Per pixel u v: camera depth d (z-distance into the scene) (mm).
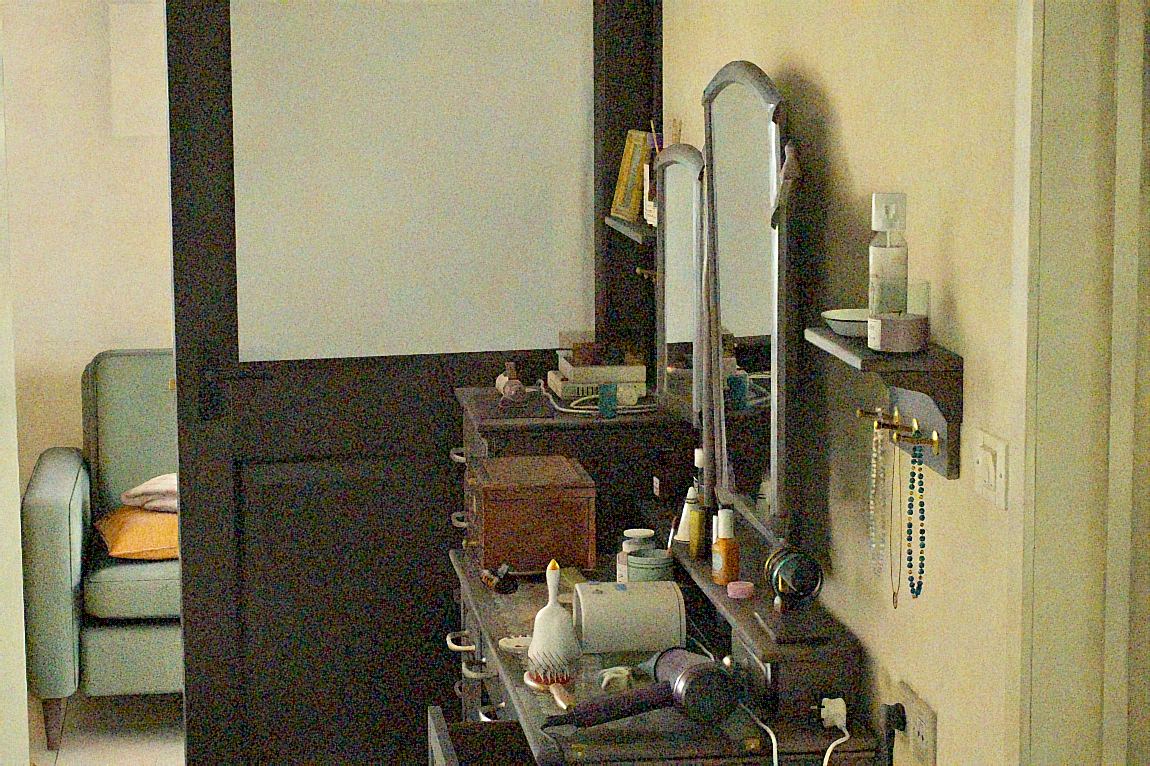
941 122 3220
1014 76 2922
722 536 4000
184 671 5181
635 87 5263
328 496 5213
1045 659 2916
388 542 5259
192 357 5099
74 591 6118
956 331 3178
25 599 6096
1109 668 2915
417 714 5325
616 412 4802
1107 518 2890
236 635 5198
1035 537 2894
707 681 3538
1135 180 2839
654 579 4181
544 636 3901
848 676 3621
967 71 3103
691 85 4899
